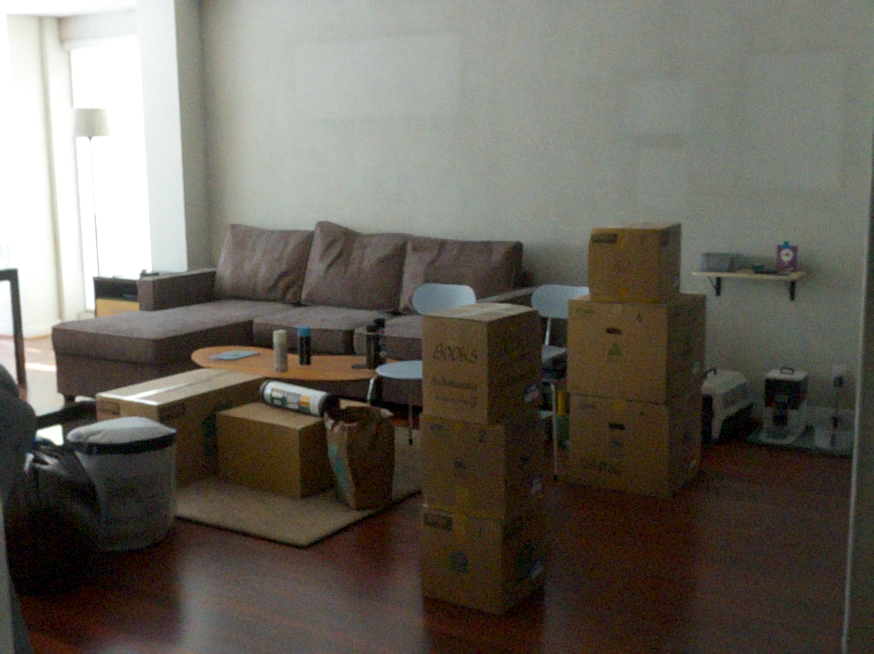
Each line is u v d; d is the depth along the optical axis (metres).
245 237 7.449
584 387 4.774
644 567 3.891
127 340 6.171
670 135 5.953
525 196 6.484
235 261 7.398
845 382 5.642
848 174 5.488
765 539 4.152
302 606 3.595
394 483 4.867
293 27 7.222
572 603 3.592
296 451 4.626
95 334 6.314
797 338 5.747
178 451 4.821
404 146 6.892
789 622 3.428
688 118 5.885
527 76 6.361
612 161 6.156
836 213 5.547
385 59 6.871
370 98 6.976
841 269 5.575
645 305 4.557
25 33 8.619
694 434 4.897
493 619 3.478
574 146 6.267
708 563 3.921
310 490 4.702
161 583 3.802
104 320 6.555
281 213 7.515
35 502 3.605
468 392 3.417
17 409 1.291
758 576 3.797
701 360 4.888
